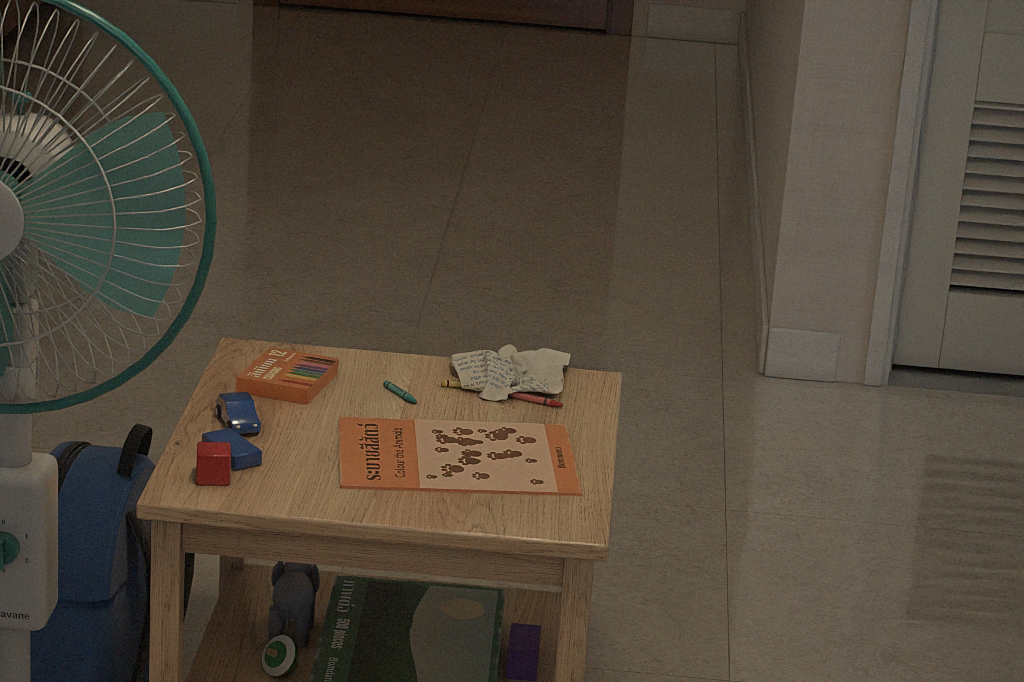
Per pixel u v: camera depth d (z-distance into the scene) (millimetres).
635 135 6273
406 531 2887
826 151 4626
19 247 2464
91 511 3194
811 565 4017
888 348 4754
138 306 2385
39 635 3216
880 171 4632
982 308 4800
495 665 3162
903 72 4552
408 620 3261
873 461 4431
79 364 4611
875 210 4659
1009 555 4101
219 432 3056
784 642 3761
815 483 4324
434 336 4866
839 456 4442
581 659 2946
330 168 5845
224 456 2945
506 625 3374
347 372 3320
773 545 4078
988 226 4765
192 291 2388
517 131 6237
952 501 4290
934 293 4796
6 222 2327
